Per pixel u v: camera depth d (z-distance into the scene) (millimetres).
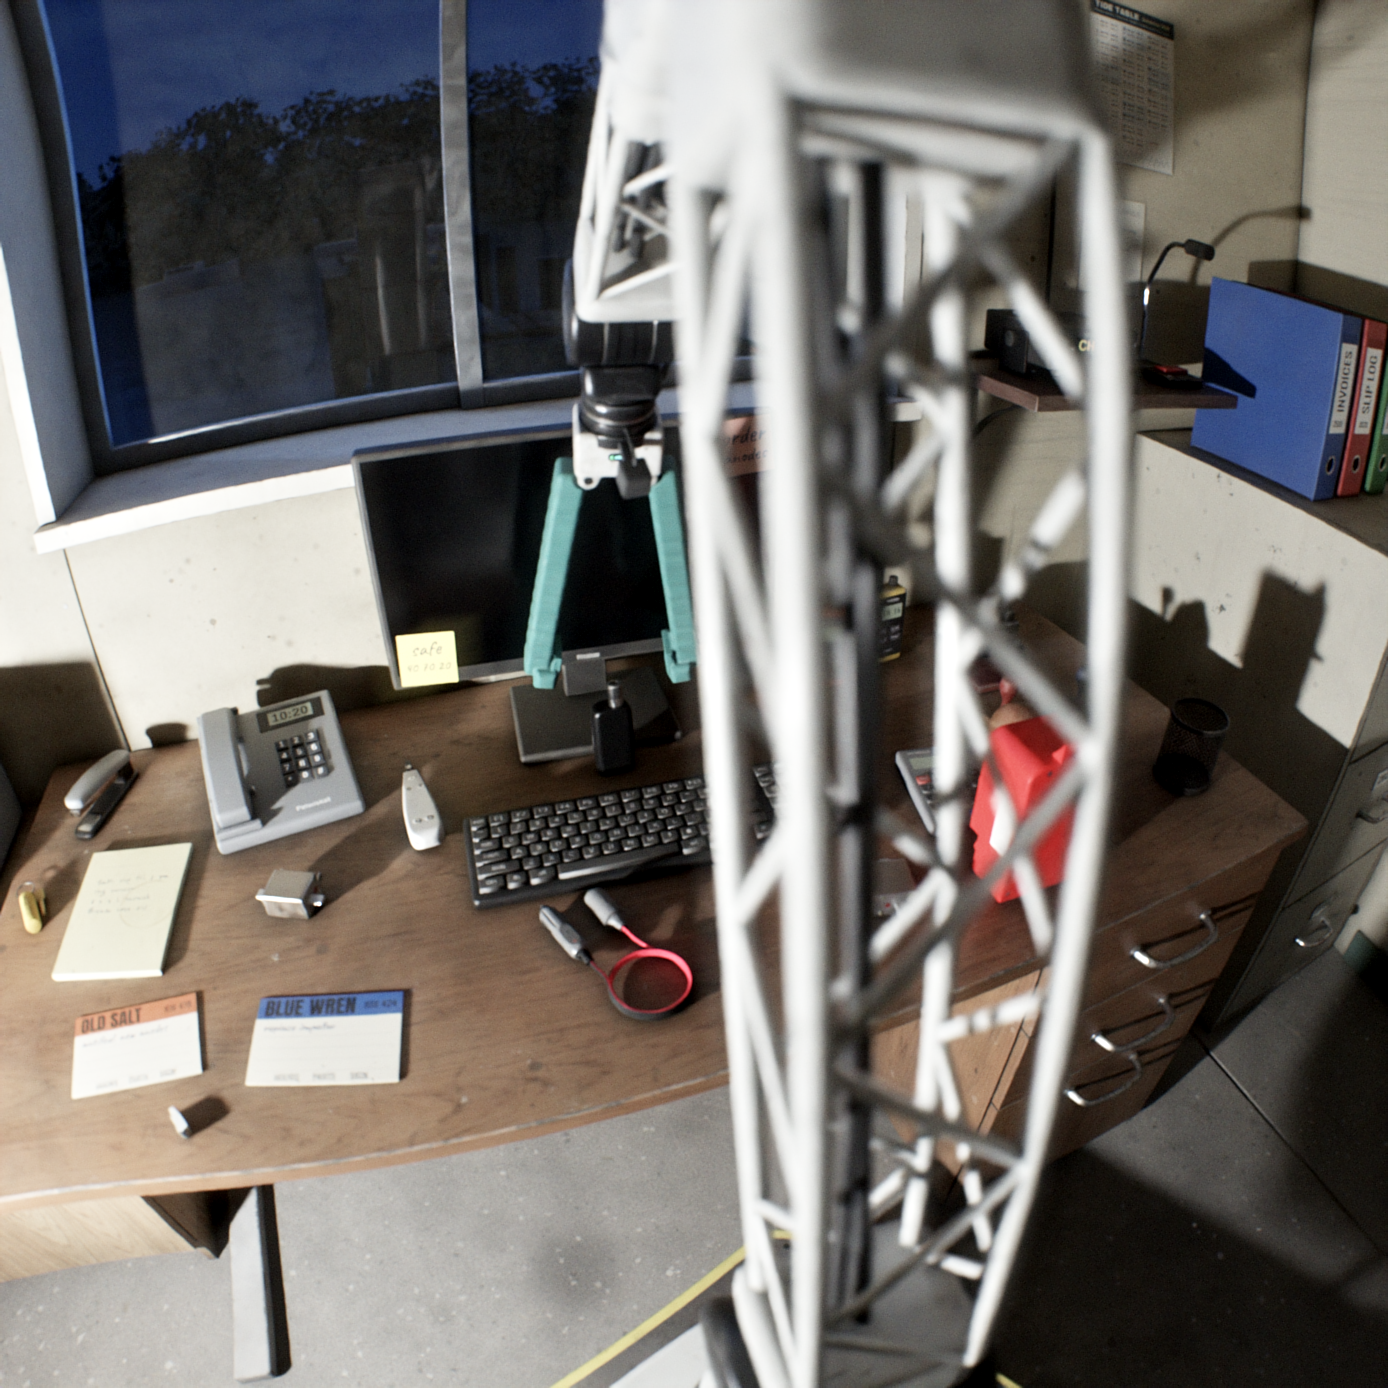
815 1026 218
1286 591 1219
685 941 841
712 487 248
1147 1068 1201
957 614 199
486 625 1053
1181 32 1107
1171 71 1139
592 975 802
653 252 573
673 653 967
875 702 250
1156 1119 1337
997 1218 1208
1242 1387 867
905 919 323
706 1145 1366
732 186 232
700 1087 707
